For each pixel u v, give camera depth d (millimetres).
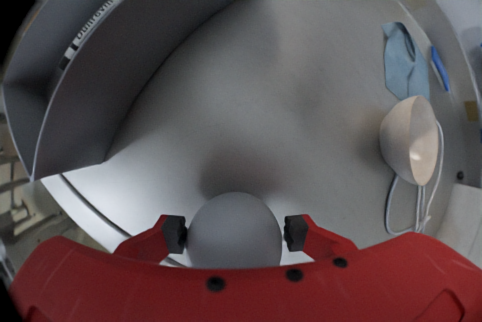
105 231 94
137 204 105
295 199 142
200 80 106
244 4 101
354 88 144
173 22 66
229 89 113
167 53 89
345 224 165
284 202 140
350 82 141
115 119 81
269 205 136
